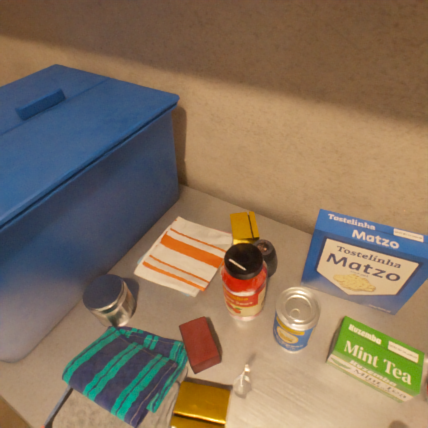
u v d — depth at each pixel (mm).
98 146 494
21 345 523
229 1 476
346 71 458
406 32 390
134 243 710
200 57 573
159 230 748
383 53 418
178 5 524
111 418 437
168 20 554
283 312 480
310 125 552
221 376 516
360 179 575
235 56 535
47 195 435
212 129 686
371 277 521
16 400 500
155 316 594
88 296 538
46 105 584
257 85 551
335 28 427
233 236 678
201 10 509
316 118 536
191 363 485
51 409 490
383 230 481
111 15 613
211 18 510
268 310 595
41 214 453
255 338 559
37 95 632
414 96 434
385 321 574
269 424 467
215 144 714
